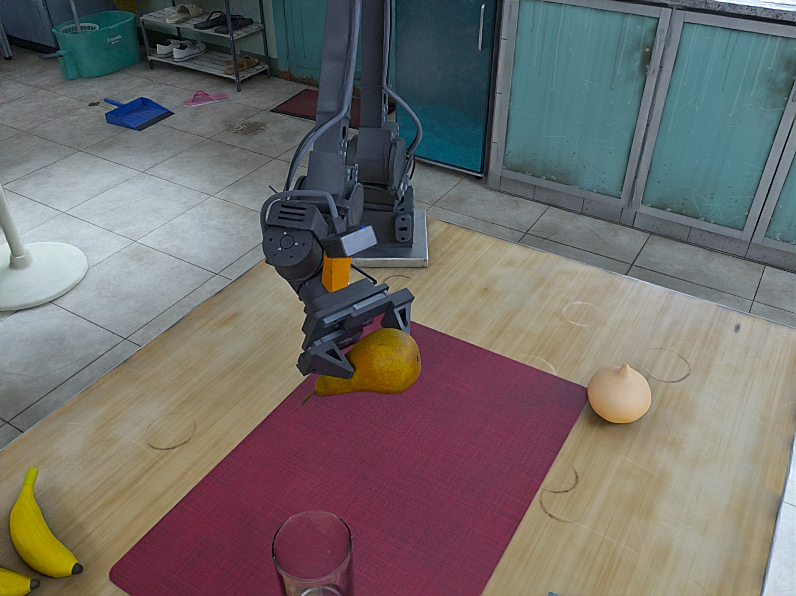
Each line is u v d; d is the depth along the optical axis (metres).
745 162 2.303
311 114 3.496
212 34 4.024
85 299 2.298
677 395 0.902
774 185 2.288
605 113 2.463
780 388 0.912
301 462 0.812
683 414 0.875
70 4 3.780
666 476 0.799
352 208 0.846
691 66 2.237
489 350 0.968
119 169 3.037
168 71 4.009
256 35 3.858
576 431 0.853
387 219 1.115
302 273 0.788
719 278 2.401
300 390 0.905
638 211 2.585
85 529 0.742
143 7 4.201
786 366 0.946
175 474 0.799
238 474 0.798
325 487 0.784
